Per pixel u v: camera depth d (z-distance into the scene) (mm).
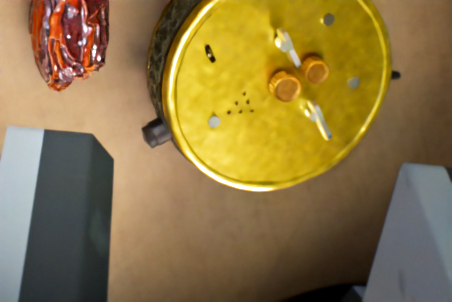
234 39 346
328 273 427
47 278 78
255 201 405
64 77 342
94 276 80
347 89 363
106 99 371
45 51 338
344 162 411
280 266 418
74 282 77
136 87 373
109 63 367
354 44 358
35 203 85
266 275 418
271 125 360
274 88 350
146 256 398
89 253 81
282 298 424
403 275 93
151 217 393
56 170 88
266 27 348
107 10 341
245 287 417
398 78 383
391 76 381
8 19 350
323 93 361
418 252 89
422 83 409
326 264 425
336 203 416
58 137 92
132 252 395
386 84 366
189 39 341
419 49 404
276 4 346
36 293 76
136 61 370
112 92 371
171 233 398
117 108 374
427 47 405
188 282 408
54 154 90
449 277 82
